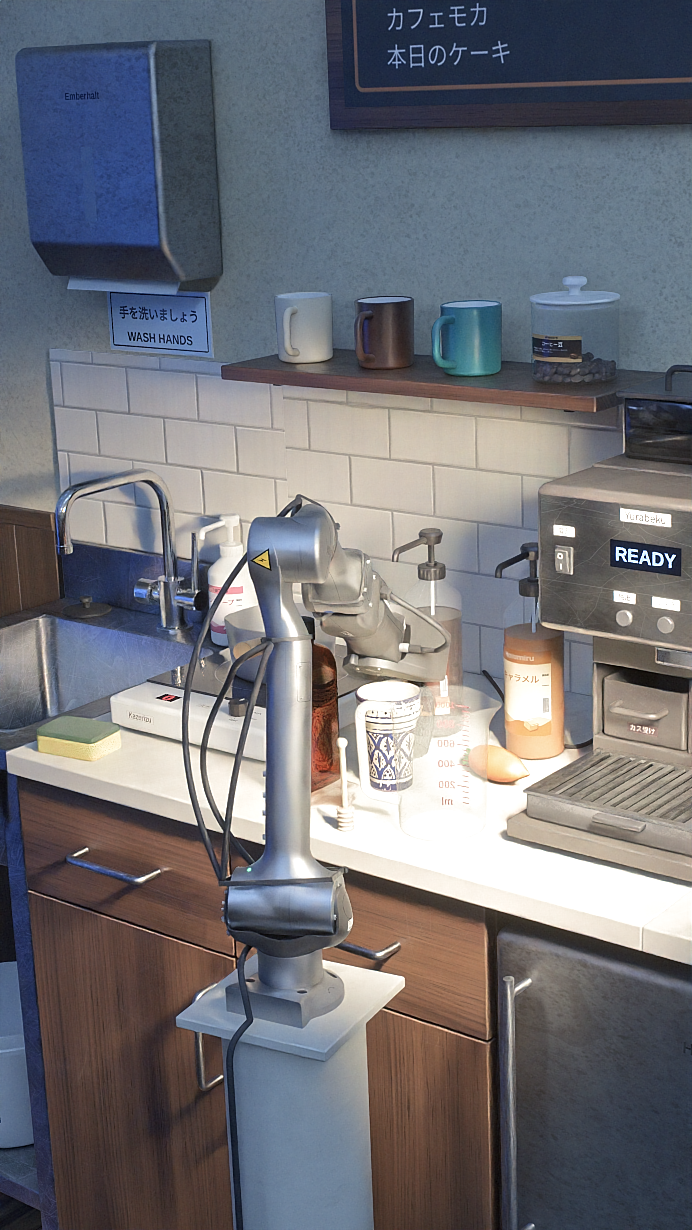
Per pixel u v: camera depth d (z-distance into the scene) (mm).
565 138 2440
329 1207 1911
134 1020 2478
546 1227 2103
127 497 3084
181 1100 2458
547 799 2097
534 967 2023
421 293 2639
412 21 2512
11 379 3207
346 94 2606
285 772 1862
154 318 2959
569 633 2609
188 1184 2491
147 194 2732
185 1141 2473
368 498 2772
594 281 2465
